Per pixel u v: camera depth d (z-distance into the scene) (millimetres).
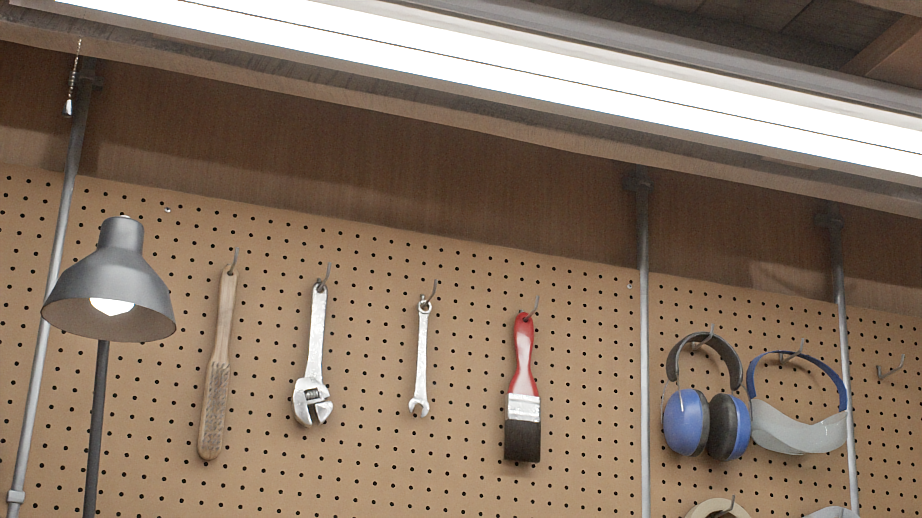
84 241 1812
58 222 1807
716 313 2092
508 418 1888
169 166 1917
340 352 1873
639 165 2143
